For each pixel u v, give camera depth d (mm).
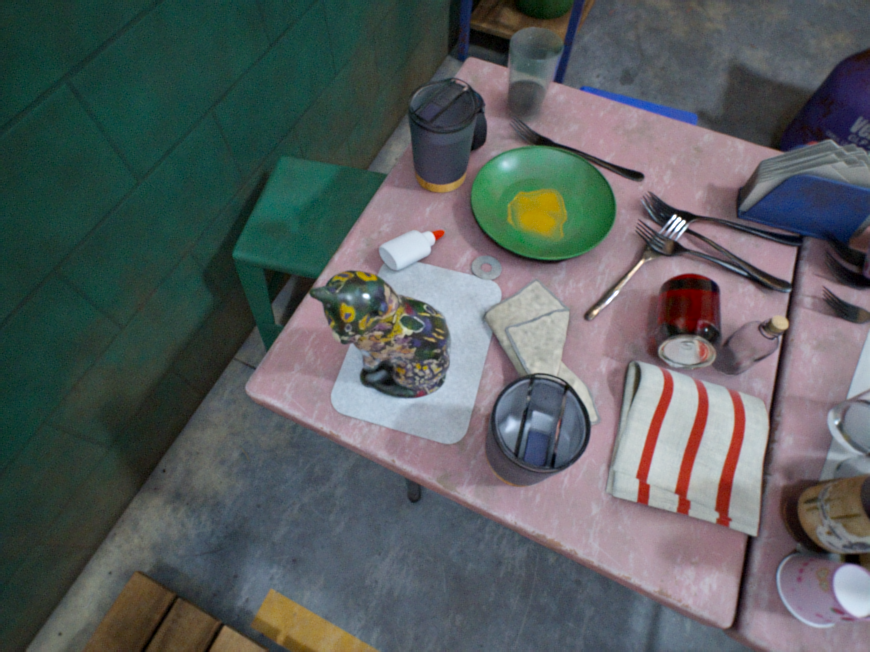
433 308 503
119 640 981
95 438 1001
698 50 1958
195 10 828
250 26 952
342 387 565
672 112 1157
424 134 605
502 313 595
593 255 650
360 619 1085
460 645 1063
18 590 971
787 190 617
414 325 475
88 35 688
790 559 484
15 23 605
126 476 1139
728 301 619
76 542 1070
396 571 1127
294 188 1050
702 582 479
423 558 1139
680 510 505
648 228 645
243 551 1145
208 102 930
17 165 669
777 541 495
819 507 454
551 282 631
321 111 1287
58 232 759
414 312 477
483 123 689
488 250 653
